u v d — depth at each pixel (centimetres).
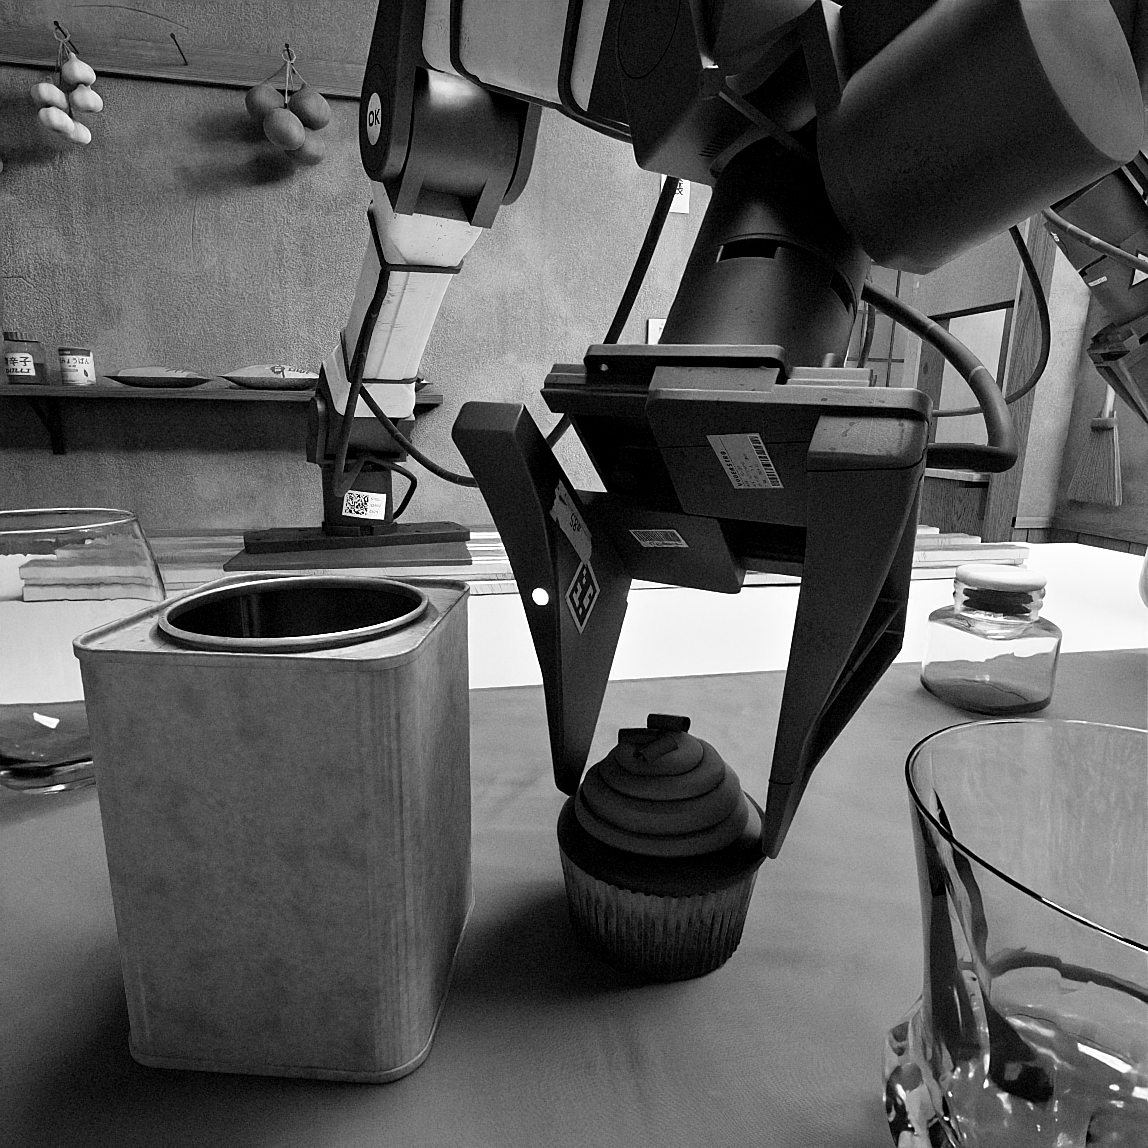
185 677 15.1
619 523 22.8
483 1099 16.8
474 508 176.4
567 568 21.1
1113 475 188.5
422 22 37.8
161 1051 17.3
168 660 15.0
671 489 21.6
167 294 153.4
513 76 33.1
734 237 21.5
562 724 21.8
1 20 138.0
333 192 155.6
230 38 145.9
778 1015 19.2
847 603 16.8
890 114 17.6
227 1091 16.8
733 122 22.6
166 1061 17.3
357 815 15.6
